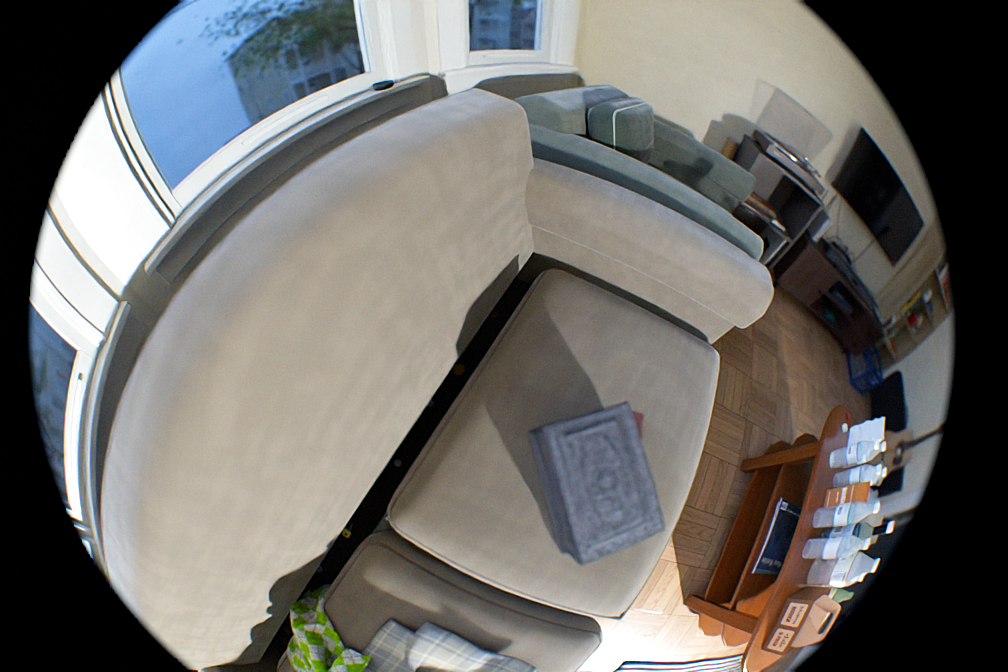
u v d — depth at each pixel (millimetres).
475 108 411
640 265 591
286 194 264
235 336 207
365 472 446
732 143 976
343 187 283
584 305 644
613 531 324
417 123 360
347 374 353
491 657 258
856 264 788
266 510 260
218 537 179
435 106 392
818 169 677
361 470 435
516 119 459
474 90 450
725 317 547
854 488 198
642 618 529
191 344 180
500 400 538
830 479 326
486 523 424
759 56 425
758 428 858
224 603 144
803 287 1007
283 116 509
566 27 810
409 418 521
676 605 532
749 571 387
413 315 435
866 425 300
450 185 393
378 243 326
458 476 469
